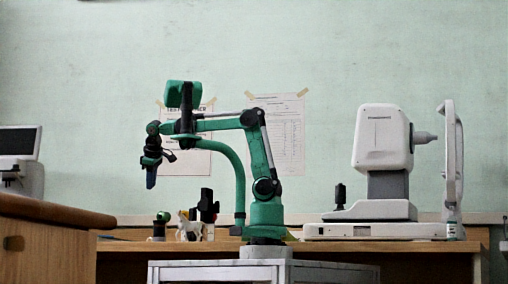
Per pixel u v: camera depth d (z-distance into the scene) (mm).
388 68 3470
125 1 3754
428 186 3376
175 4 3703
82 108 3732
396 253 2855
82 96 3739
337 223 2963
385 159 3026
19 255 1631
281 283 2449
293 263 2479
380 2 3512
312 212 3459
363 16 3520
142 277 3522
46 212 1672
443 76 3419
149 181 2981
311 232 2975
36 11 3840
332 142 3479
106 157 3678
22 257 1640
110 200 3649
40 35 3820
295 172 3495
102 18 3767
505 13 3400
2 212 1620
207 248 2925
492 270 3284
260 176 2777
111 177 3662
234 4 3645
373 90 3471
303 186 3481
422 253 2834
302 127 3513
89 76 3744
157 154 2942
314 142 3495
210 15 3662
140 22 3726
